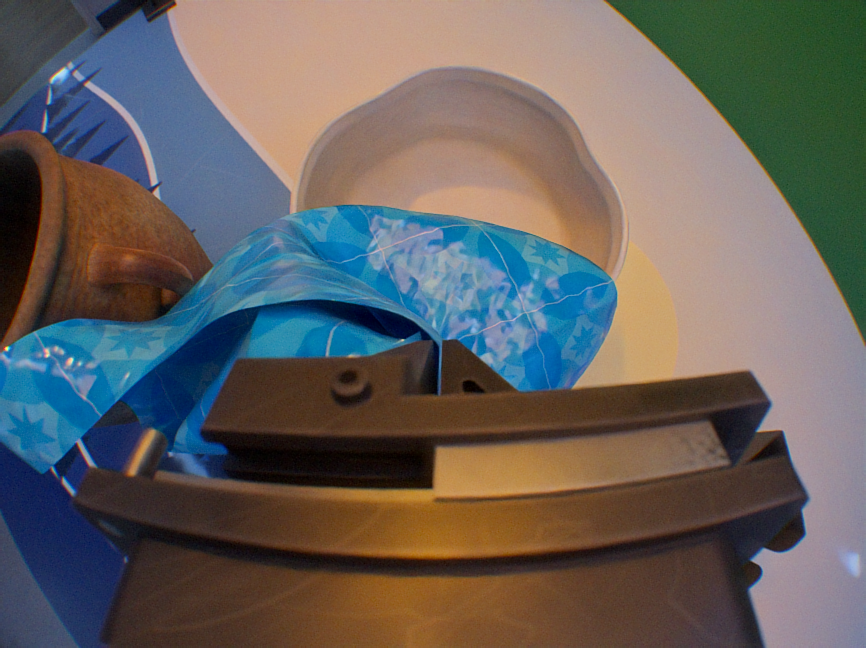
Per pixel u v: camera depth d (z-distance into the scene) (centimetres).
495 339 31.8
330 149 37.7
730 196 50.7
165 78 50.3
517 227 46.7
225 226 46.1
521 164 47.8
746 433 5.6
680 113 53.0
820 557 40.7
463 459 5.3
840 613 38.2
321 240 29.4
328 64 51.3
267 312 14.5
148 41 51.9
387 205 46.4
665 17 50.1
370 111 37.1
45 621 86.0
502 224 46.7
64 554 36.3
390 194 46.7
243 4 53.7
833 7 26.4
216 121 48.9
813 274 49.4
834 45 29.7
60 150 47.4
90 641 33.6
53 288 17.5
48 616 86.9
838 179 40.5
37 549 35.8
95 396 14.7
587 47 54.4
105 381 15.0
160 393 27.0
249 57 51.3
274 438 5.6
